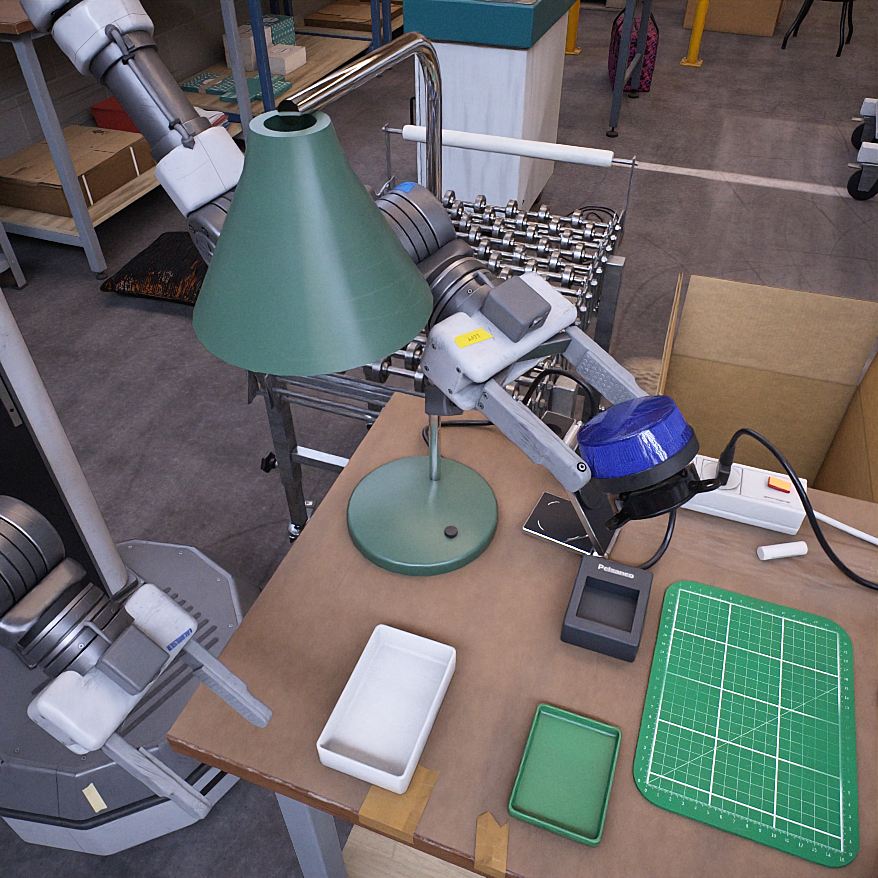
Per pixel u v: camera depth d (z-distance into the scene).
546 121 2.796
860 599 0.771
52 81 3.159
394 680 0.705
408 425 0.978
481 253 1.454
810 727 0.667
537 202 3.171
